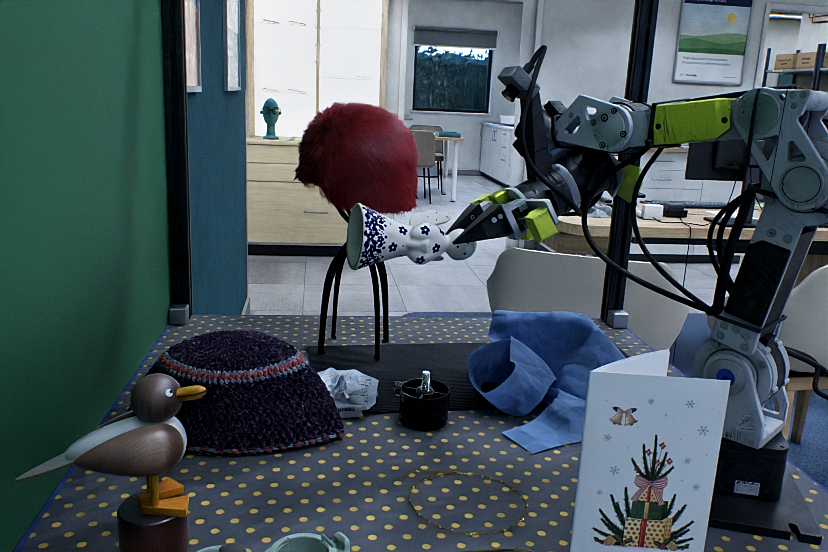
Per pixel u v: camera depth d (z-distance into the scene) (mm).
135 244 996
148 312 1075
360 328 1236
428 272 5192
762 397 715
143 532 583
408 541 657
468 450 830
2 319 591
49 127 683
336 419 830
